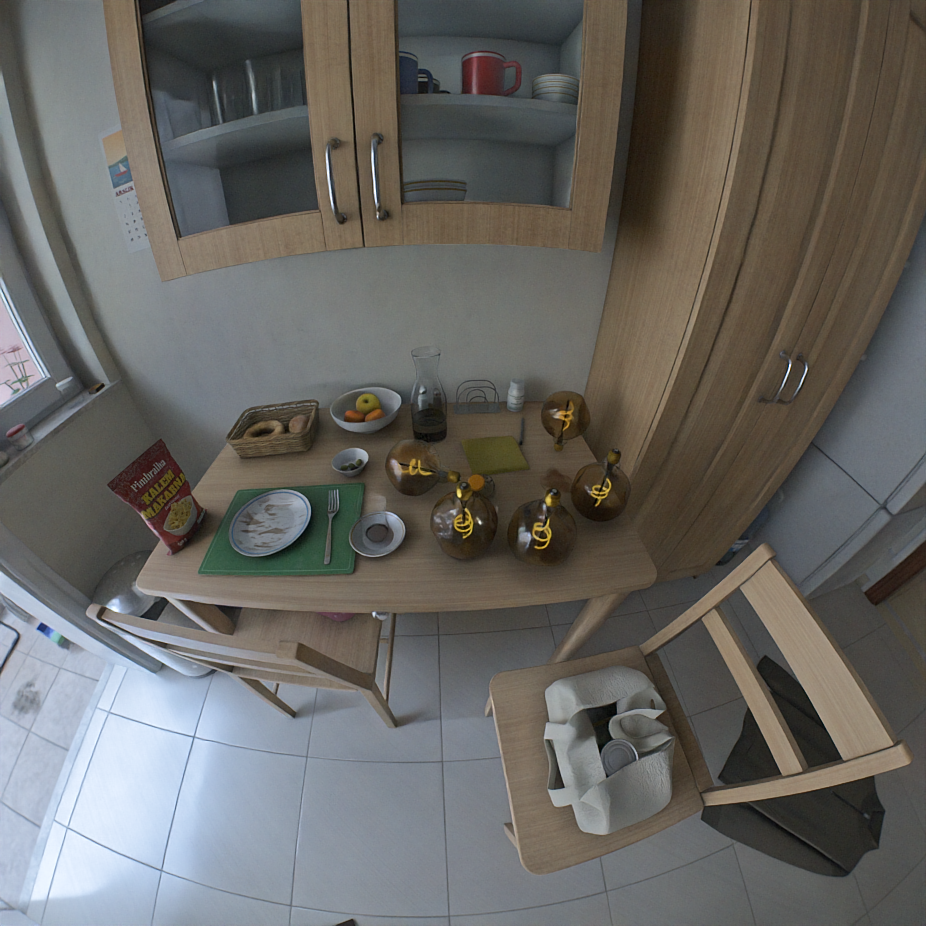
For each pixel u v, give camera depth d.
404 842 0.634
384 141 0.407
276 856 0.559
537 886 0.530
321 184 0.440
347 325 0.907
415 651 1.123
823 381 0.622
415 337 0.946
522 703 0.621
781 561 1.180
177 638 0.352
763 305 0.507
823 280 0.457
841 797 0.485
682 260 0.536
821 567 0.972
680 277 0.552
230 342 0.898
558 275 0.843
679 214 0.512
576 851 0.382
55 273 0.599
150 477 0.510
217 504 0.700
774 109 0.278
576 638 0.786
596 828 0.357
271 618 0.763
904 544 0.898
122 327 0.804
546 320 0.929
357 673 0.569
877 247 0.389
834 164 0.313
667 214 0.546
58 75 0.302
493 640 1.157
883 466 0.722
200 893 0.423
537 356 1.004
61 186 0.491
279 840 0.597
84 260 0.644
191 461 1.187
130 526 0.948
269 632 0.732
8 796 0.392
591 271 0.835
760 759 0.682
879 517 0.732
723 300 0.505
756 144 0.322
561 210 0.488
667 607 1.216
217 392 1.003
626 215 0.693
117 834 0.472
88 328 0.748
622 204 0.699
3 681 0.692
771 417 0.694
